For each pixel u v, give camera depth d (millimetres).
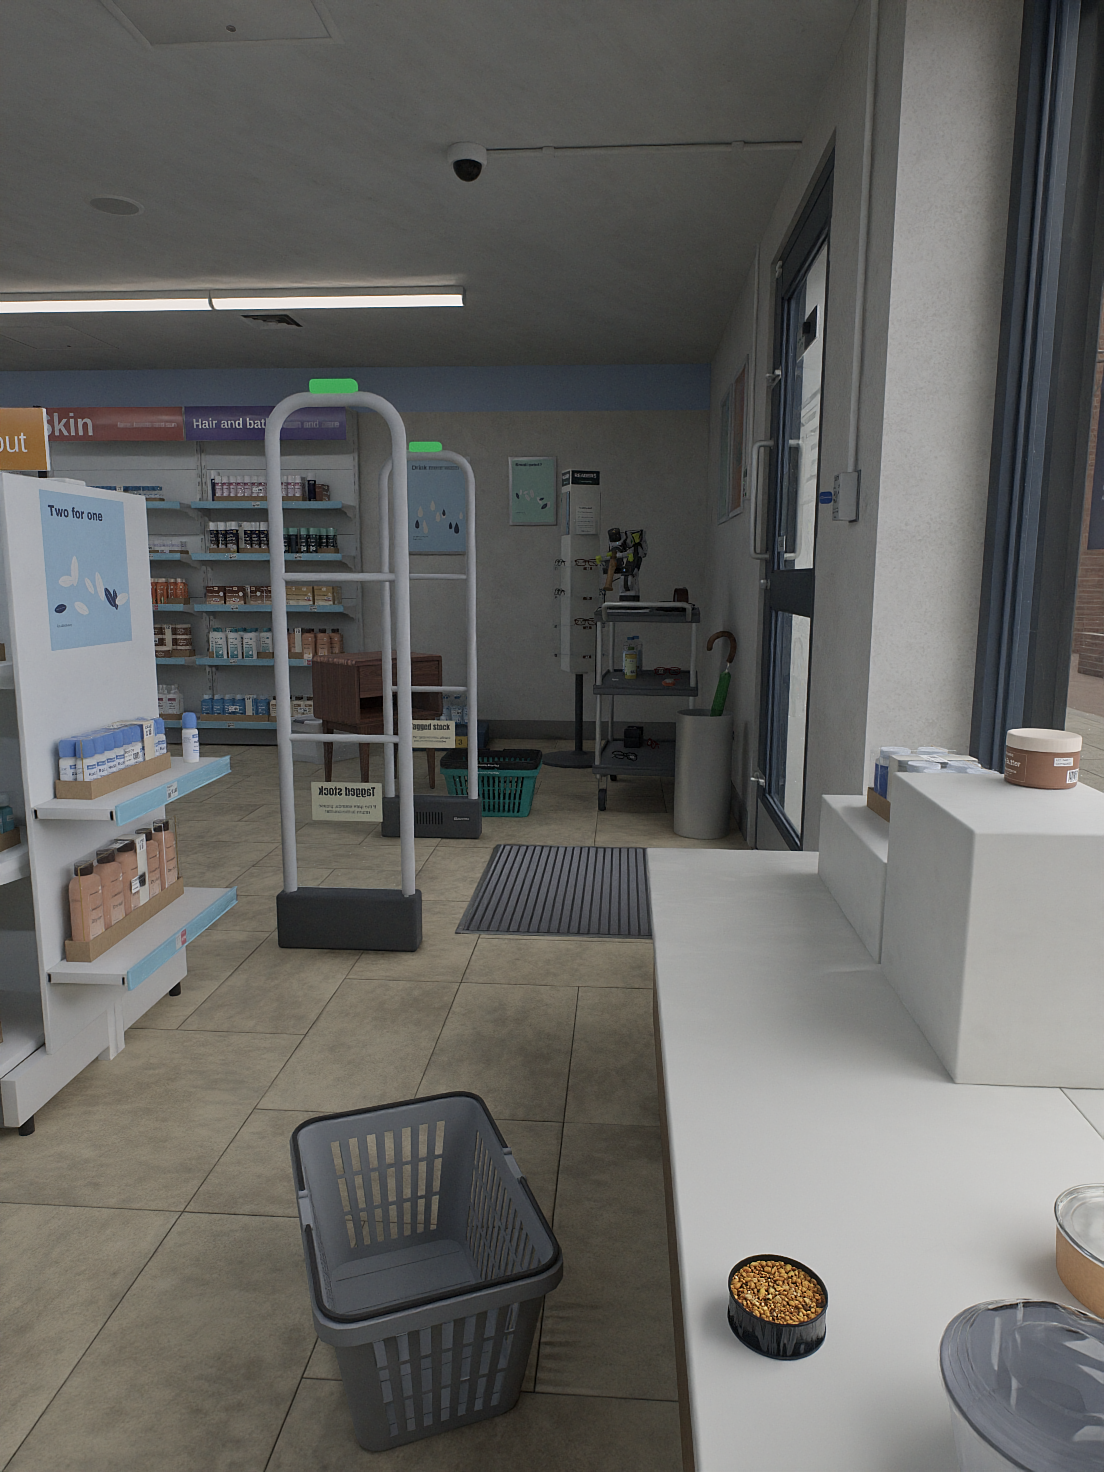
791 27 2218
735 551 4312
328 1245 1429
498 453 5875
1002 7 1740
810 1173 921
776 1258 767
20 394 6022
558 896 3107
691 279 4099
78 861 1851
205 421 5710
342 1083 1966
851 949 1477
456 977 2488
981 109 1769
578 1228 1532
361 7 2147
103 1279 1416
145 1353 1282
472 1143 1490
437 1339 1113
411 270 3995
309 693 6143
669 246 3691
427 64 2385
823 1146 965
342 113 2640
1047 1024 1066
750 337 3898
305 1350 1288
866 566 1980
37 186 3146
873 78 1946
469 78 2452
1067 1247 768
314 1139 1432
